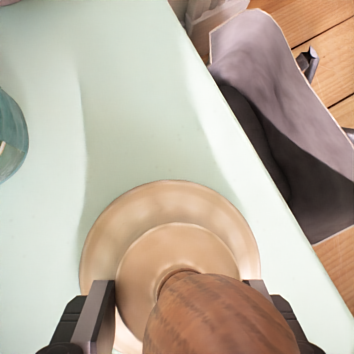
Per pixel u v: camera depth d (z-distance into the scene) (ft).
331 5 3.358
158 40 0.719
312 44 3.297
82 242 0.662
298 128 2.483
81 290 0.641
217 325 0.198
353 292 3.053
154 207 0.616
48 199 0.666
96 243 0.633
